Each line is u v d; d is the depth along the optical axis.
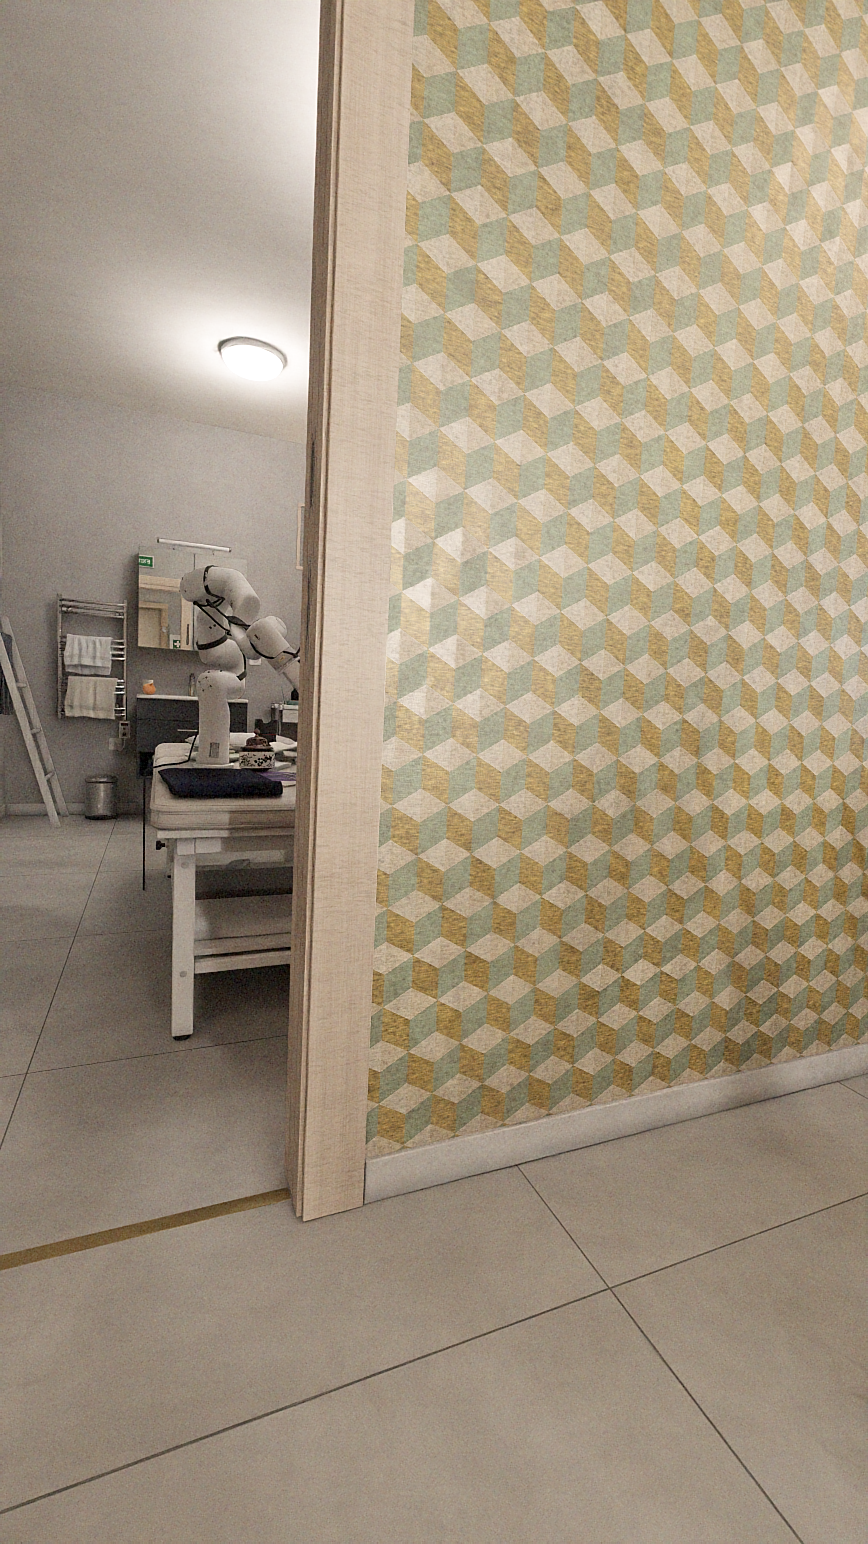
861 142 1.314
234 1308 0.922
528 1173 1.222
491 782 1.143
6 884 2.837
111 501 4.383
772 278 1.264
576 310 1.109
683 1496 0.726
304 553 1.081
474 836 1.141
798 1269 1.037
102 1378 0.819
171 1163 1.200
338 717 1.010
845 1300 0.985
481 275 1.037
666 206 1.155
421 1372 0.846
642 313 1.159
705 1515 0.709
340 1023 1.066
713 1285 1.000
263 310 3.193
